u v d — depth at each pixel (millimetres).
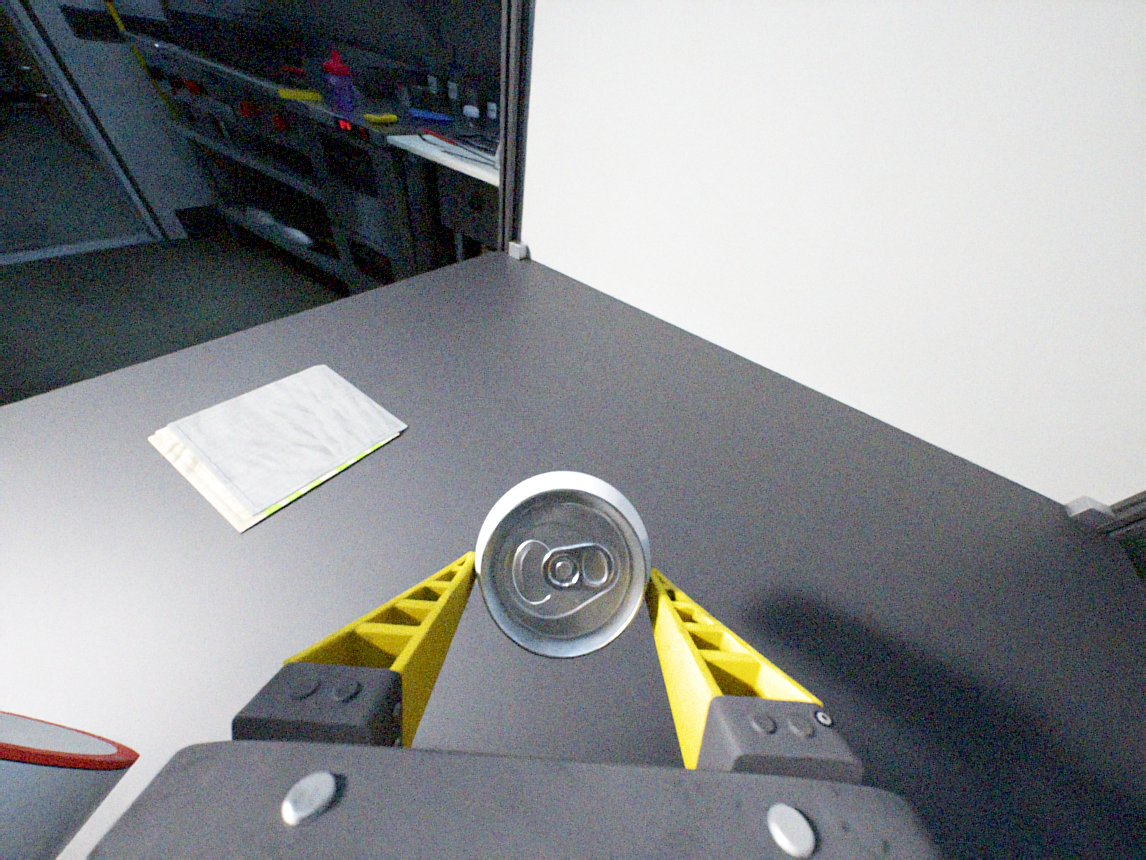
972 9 477
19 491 395
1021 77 485
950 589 528
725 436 671
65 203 2264
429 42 1697
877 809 55
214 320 1782
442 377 642
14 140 2736
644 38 663
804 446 692
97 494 408
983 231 576
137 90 1845
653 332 889
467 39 1608
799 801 55
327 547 413
